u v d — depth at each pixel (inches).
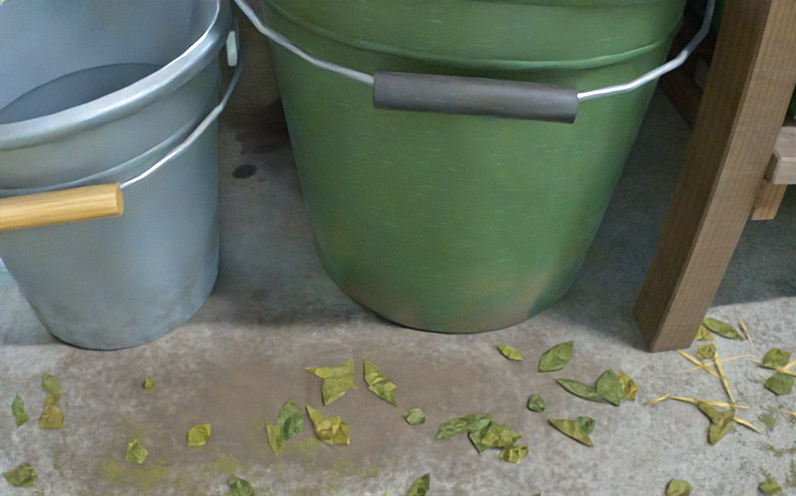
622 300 19.51
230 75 28.58
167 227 16.00
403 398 17.08
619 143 15.01
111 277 15.82
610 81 12.98
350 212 16.48
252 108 26.64
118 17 18.43
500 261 16.36
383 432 16.36
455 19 11.55
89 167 13.35
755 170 13.91
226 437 16.15
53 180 13.20
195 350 18.12
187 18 17.63
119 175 13.94
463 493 15.19
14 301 19.18
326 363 17.85
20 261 15.26
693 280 16.15
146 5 18.11
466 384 17.39
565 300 19.52
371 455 15.89
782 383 16.97
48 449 15.59
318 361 17.89
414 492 15.13
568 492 15.12
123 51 19.05
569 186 15.02
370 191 15.50
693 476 15.20
